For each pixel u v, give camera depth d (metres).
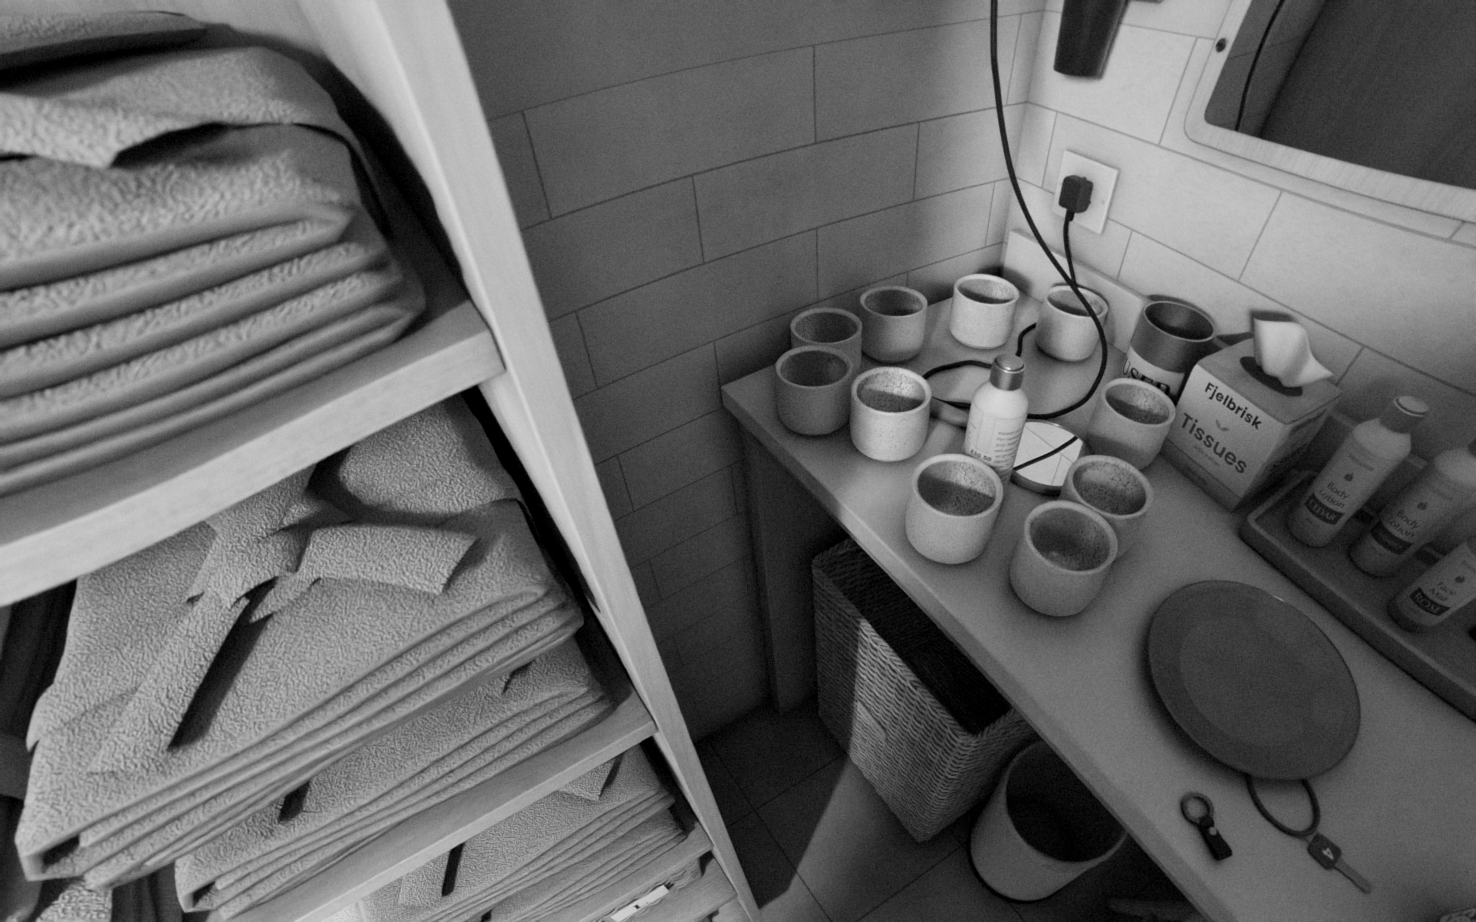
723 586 1.114
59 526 0.173
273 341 0.182
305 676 0.309
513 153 0.499
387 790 0.375
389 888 0.531
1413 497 0.509
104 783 0.277
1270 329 0.559
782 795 1.367
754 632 1.268
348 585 0.344
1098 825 1.135
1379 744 0.480
